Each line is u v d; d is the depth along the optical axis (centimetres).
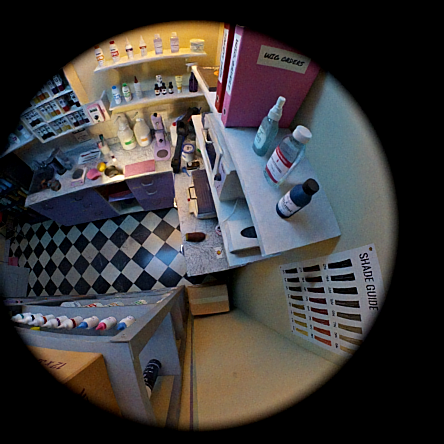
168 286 194.3
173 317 95.5
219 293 144.4
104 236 213.5
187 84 107.9
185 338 87.9
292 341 59.4
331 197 36.8
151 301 98.6
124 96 102.8
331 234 34.5
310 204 37.1
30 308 54.9
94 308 58.1
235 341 78.7
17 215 178.3
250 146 42.8
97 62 72.3
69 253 203.9
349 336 29.1
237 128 45.4
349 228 31.8
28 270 187.5
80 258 202.2
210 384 43.7
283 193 37.9
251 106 37.9
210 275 199.4
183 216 125.6
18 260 195.0
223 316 137.6
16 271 163.0
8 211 165.9
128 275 197.4
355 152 25.6
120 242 211.2
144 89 105.3
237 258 68.2
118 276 196.5
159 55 70.7
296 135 24.1
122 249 208.2
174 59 85.1
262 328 87.5
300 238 34.1
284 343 60.4
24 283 176.1
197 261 114.8
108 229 216.9
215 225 123.5
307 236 34.3
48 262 197.7
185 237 120.3
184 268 201.9
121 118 126.6
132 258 204.7
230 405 30.9
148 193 173.5
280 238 34.1
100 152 148.6
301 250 54.3
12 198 145.0
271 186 38.4
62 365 13.1
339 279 35.6
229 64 31.2
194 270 112.7
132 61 69.2
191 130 157.6
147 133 136.5
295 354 48.1
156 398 37.5
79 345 18.9
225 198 73.4
